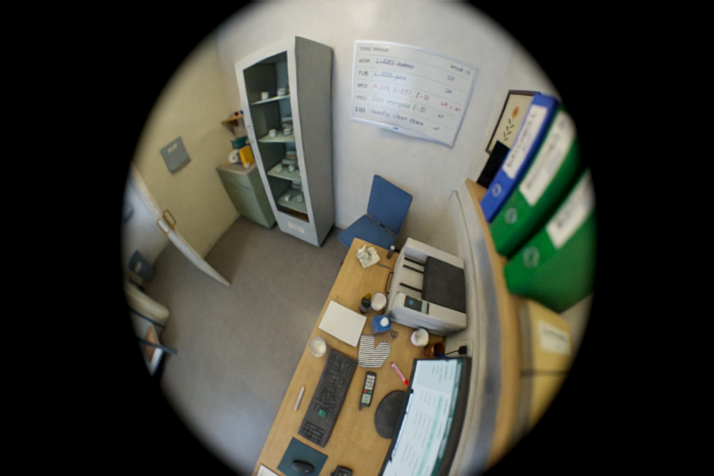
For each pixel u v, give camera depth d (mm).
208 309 1144
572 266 79
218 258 1555
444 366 326
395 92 781
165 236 1416
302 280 1568
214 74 692
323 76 729
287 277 1565
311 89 703
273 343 1136
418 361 490
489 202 289
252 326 1184
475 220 745
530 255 143
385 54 602
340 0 334
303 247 1826
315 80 688
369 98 869
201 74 543
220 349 949
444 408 229
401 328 699
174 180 824
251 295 1371
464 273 685
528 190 154
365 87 815
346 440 364
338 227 2069
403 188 1327
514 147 191
